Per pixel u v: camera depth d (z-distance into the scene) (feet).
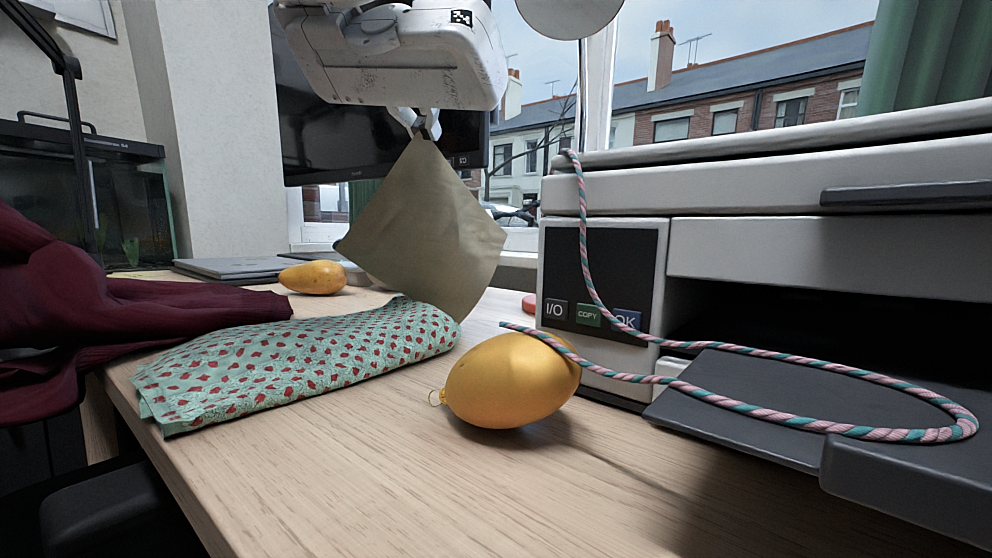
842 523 0.573
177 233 3.627
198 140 3.352
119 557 1.556
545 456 0.707
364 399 0.921
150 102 3.579
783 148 0.676
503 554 0.495
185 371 0.877
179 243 3.629
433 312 1.261
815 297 1.158
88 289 1.237
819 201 0.597
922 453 0.405
